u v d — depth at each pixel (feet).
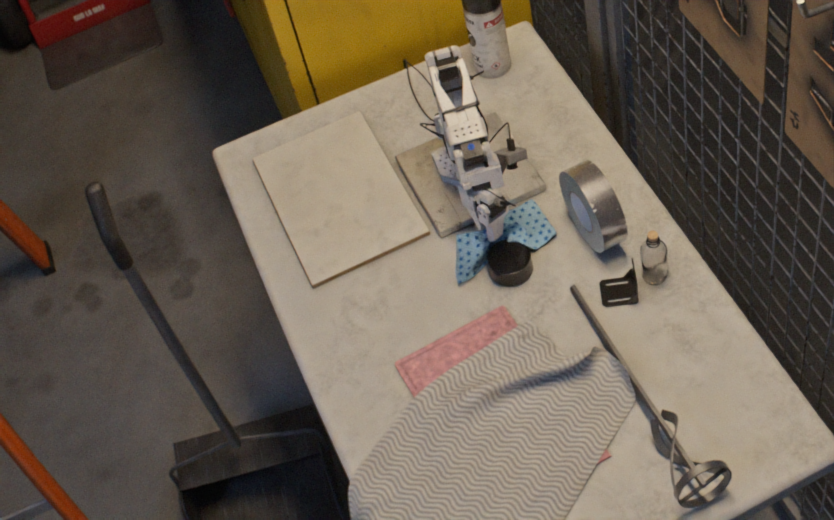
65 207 9.513
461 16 7.191
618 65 6.887
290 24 6.580
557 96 6.830
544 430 5.457
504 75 6.948
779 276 8.954
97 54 10.675
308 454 7.604
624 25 6.651
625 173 6.456
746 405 5.541
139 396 8.343
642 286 5.985
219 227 9.352
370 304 5.942
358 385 5.641
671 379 5.640
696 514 5.193
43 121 10.166
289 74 6.811
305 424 7.749
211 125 10.073
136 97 10.321
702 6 5.021
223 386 8.405
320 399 5.593
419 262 6.105
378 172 6.458
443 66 5.746
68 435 8.120
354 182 6.416
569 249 6.141
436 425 5.472
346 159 6.523
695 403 5.555
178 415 8.245
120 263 5.846
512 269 5.971
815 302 8.797
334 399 5.591
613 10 6.571
